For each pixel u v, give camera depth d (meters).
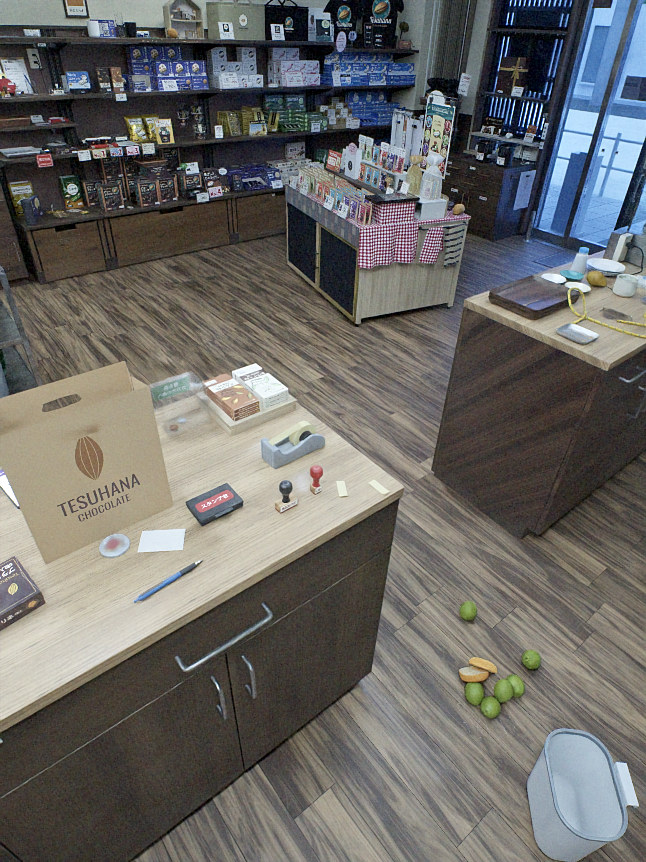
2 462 0.840
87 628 0.890
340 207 3.542
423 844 1.398
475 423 2.231
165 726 1.077
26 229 3.962
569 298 1.963
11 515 1.085
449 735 1.623
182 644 0.972
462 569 2.131
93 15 3.913
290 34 4.562
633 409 2.148
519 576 2.112
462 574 2.112
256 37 4.401
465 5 5.011
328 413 2.958
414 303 3.929
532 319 1.907
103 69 3.885
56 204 4.374
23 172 4.118
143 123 4.481
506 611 1.982
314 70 4.948
